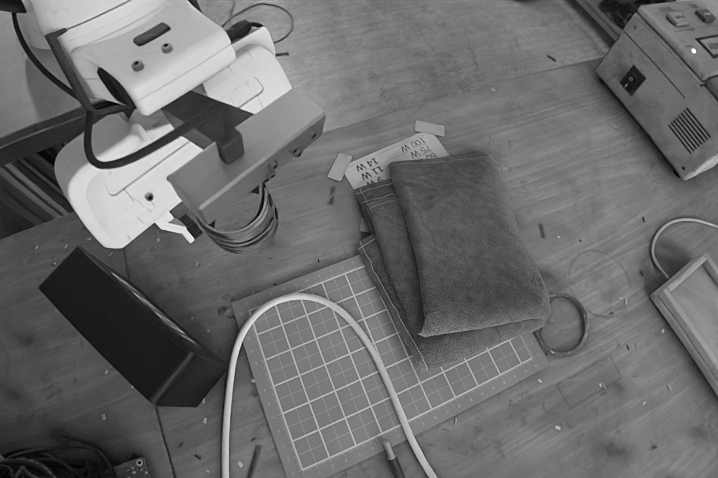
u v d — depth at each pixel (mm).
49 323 359
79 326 270
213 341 367
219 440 331
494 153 487
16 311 359
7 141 469
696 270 420
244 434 335
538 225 447
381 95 1771
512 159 485
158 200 289
